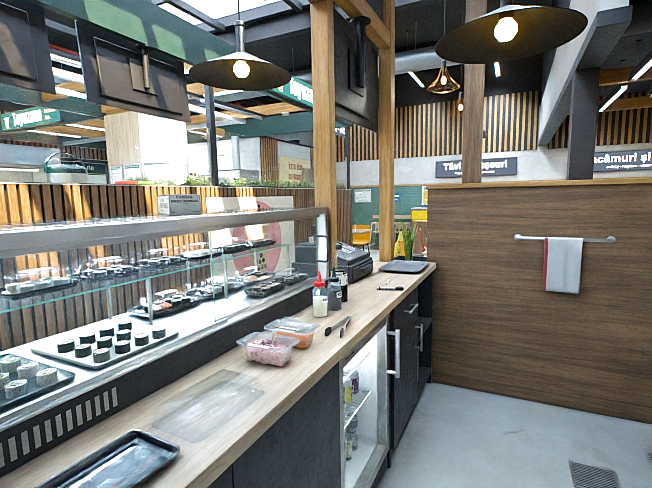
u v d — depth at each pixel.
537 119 7.979
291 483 1.027
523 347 2.571
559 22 1.065
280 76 1.570
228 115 5.521
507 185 2.486
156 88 2.986
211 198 3.475
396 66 6.451
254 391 0.976
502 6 1.095
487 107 8.363
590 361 2.409
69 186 2.371
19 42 2.172
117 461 0.720
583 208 2.327
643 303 2.253
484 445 2.147
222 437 0.791
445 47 1.189
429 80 8.816
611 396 2.382
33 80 2.243
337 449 1.302
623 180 2.216
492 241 2.576
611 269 2.302
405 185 9.351
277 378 1.043
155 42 2.877
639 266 2.240
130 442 0.774
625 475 1.901
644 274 2.235
